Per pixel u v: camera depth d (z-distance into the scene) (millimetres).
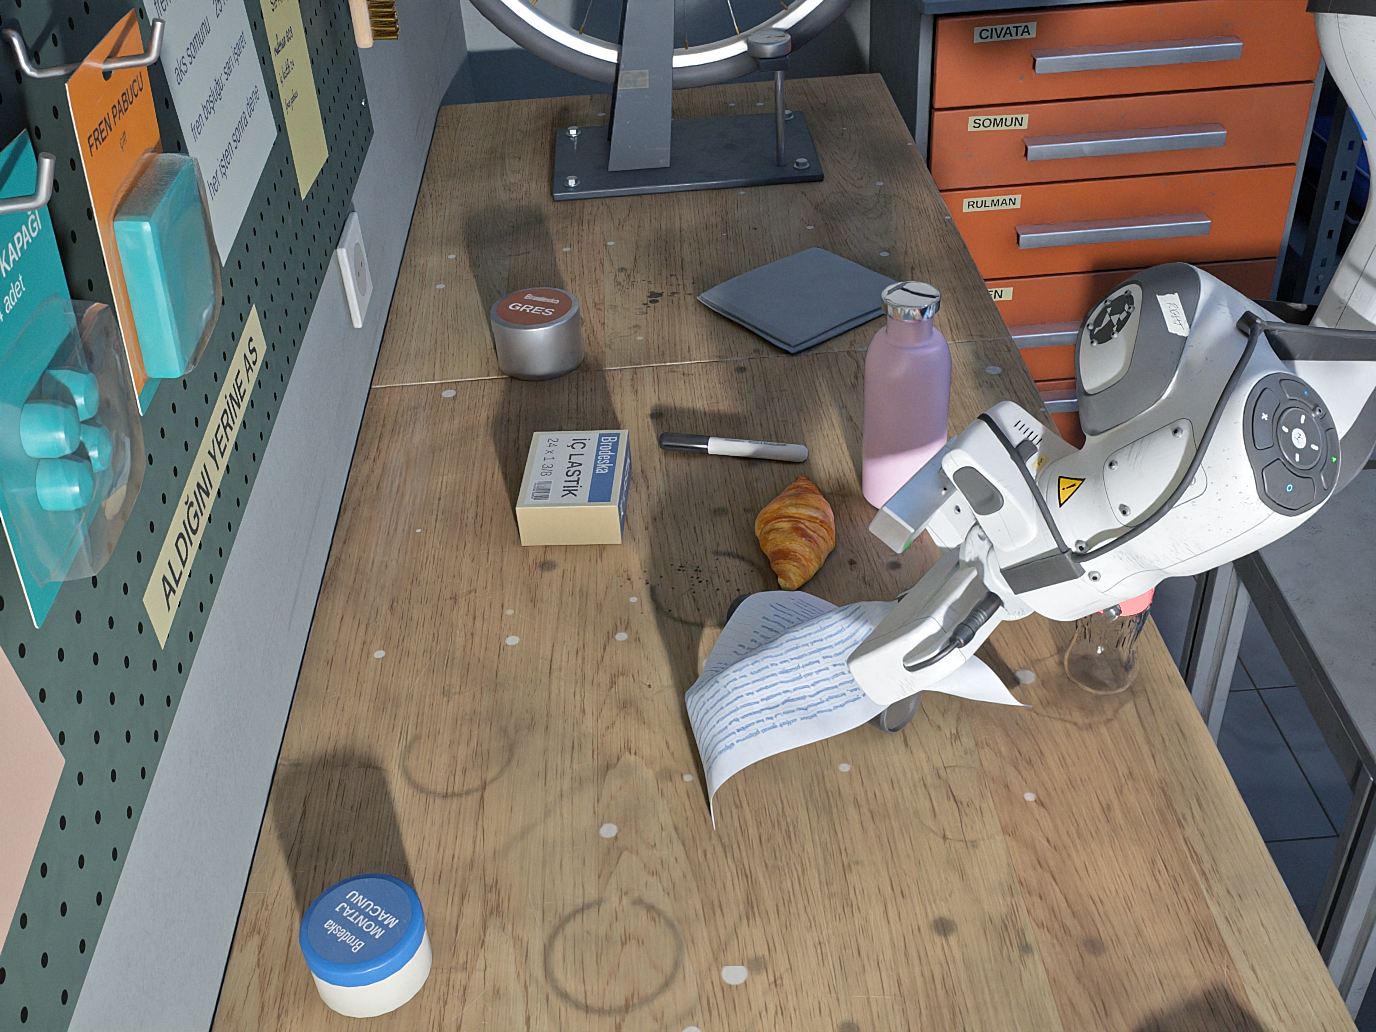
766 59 1674
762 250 1596
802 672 924
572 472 1183
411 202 1740
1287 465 674
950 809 914
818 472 1233
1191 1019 782
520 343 1363
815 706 910
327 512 1192
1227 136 2128
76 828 609
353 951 795
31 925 561
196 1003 799
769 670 922
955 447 788
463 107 2029
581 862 896
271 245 995
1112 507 726
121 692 669
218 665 882
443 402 1365
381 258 1519
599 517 1148
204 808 837
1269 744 2117
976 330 1420
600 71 1736
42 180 478
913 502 832
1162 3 2004
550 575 1136
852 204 1683
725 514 1190
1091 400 753
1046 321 2300
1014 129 2102
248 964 847
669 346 1429
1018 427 806
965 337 1410
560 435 1230
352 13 1232
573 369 1399
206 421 824
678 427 1305
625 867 890
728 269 1562
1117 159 2140
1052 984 805
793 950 833
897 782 935
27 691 573
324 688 1042
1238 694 2206
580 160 1810
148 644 707
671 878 881
